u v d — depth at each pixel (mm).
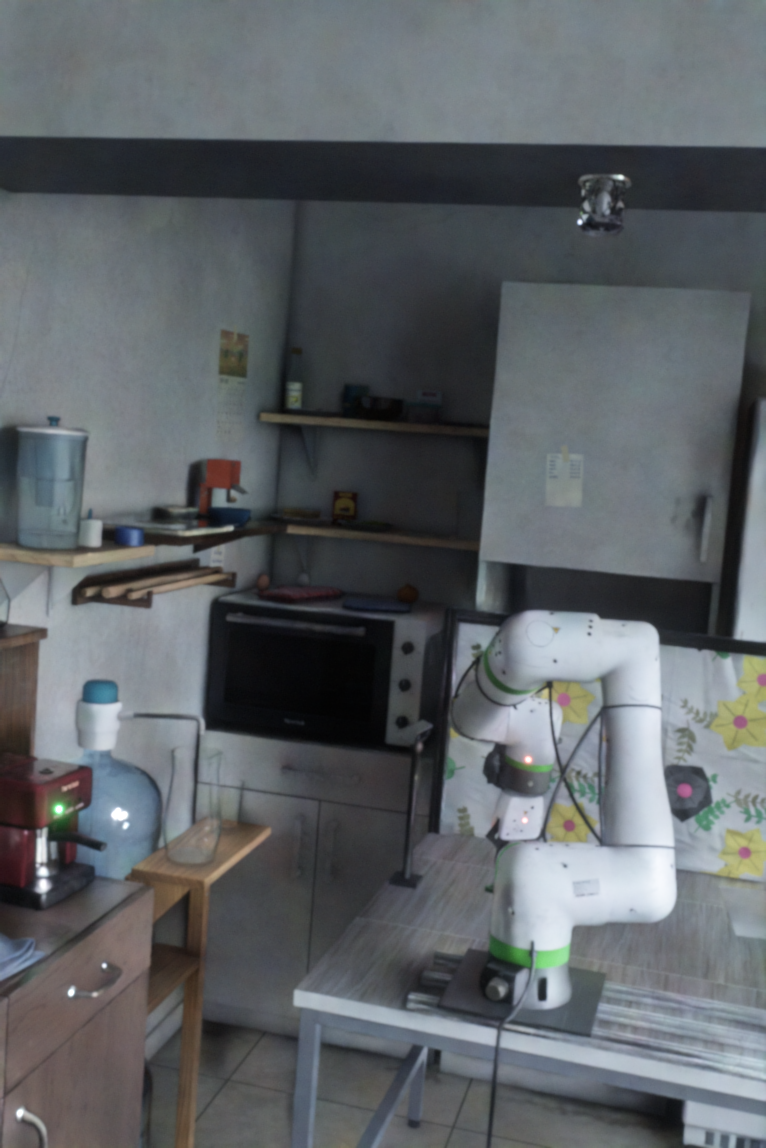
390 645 3280
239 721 3404
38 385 2431
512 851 2048
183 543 2571
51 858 2101
